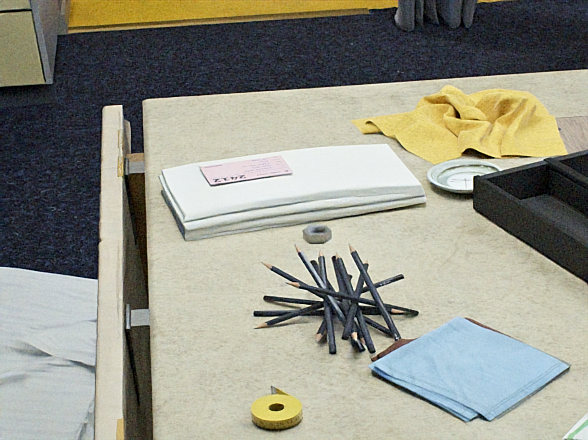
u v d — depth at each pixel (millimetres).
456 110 2233
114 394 1675
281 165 2049
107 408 1652
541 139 2185
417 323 1761
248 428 1591
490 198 1953
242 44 4572
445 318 1768
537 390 1628
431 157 2150
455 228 1963
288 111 2316
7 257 3455
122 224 2041
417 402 1619
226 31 4675
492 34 4558
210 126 2278
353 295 1754
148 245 1965
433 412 1602
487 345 1692
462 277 1851
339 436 1571
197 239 1965
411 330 1748
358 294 1748
